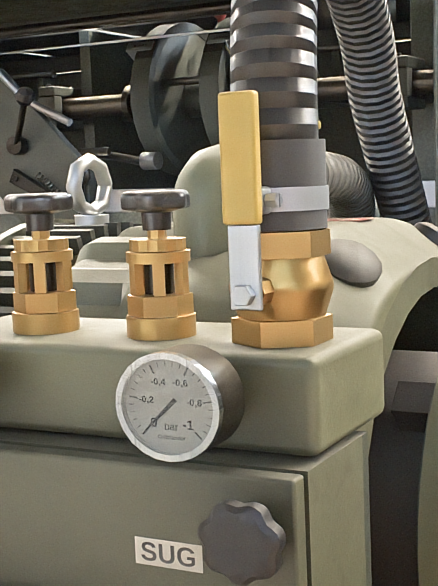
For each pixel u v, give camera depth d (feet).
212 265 2.153
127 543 1.673
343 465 1.698
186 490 1.610
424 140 5.750
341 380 1.683
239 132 1.589
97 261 2.358
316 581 1.607
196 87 5.983
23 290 1.936
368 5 2.538
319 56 7.305
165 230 1.839
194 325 1.846
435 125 3.836
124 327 1.976
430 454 2.031
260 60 1.647
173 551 1.634
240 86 1.670
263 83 1.646
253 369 1.633
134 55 5.849
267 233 1.665
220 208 2.184
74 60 8.178
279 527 1.483
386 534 2.172
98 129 6.819
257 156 1.590
